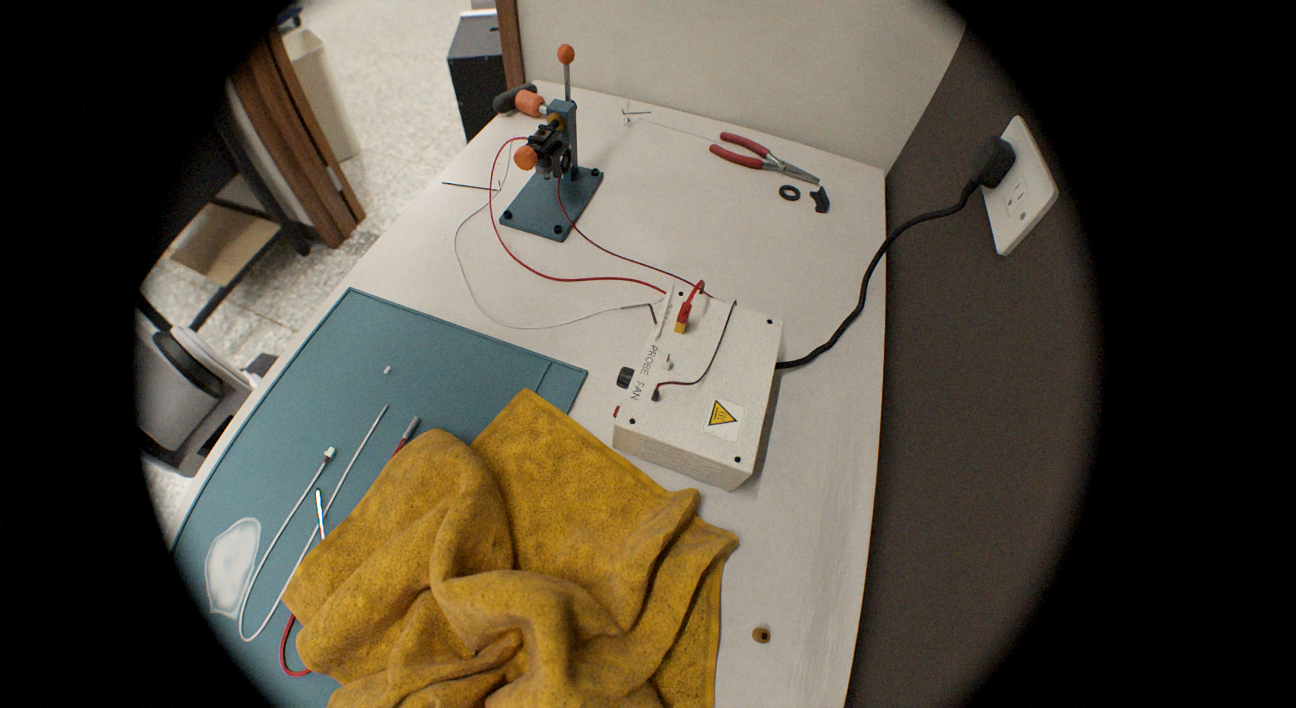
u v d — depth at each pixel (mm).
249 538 318
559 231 494
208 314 1167
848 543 345
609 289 470
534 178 546
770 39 537
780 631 311
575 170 544
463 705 238
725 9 525
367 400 388
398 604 286
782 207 553
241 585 299
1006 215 291
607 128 626
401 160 1761
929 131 499
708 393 341
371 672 276
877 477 392
